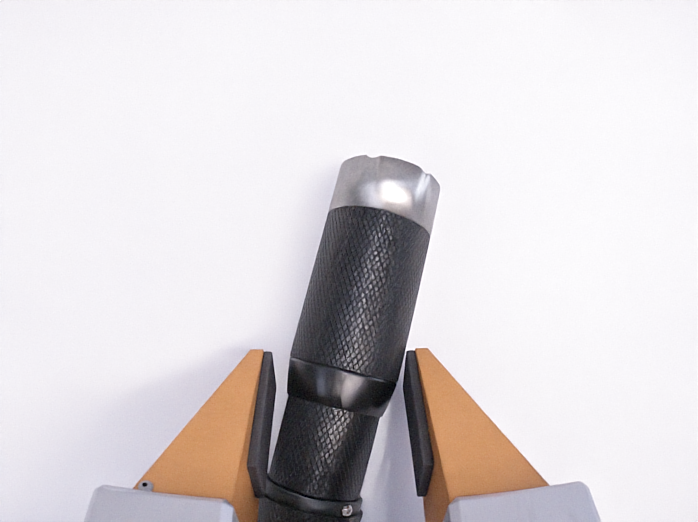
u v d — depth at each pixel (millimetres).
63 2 148
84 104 138
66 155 134
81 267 127
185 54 144
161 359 123
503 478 75
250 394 97
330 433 99
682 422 126
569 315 132
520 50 152
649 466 122
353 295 104
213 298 127
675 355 131
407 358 111
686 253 139
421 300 130
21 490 110
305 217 134
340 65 146
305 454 98
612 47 157
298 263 131
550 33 155
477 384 126
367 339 102
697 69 159
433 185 116
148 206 132
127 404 119
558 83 150
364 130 141
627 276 136
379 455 120
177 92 141
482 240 135
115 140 136
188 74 142
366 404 101
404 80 146
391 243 107
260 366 107
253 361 108
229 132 138
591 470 122
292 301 128
